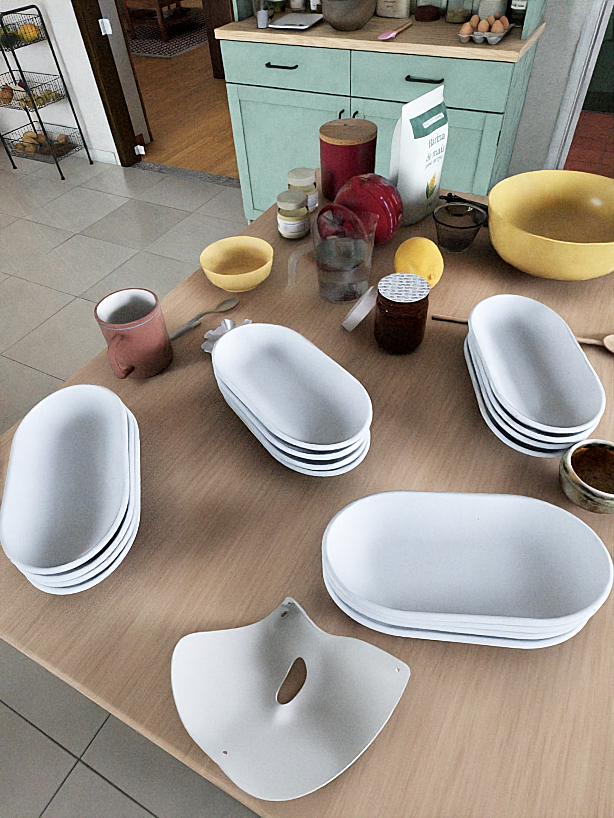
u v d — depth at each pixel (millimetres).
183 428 647
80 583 488
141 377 707
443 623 416
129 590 507
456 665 447
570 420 555
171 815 1107
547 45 2022
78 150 3430
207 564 521
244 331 666
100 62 3046
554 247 724
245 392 598
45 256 2723
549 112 2165
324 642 445
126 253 2706
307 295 829
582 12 1912
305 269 881
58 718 1243
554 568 450
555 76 2075
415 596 436
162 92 4550
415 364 707
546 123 2195
